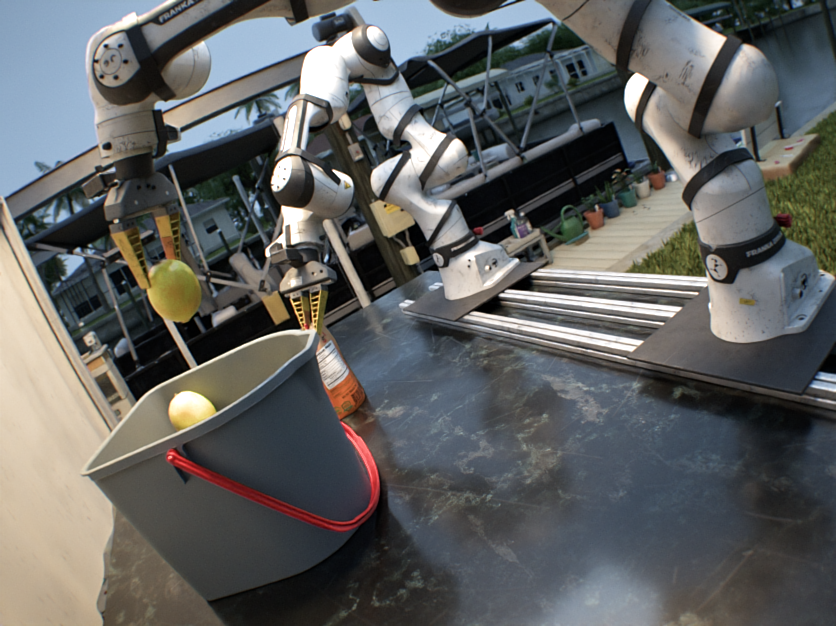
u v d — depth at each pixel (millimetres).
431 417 960
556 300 1124
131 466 614
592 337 912
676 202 4332
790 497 451
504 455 762
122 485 621
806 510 426
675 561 461
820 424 510
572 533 564
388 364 1288
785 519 431
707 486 528
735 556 428
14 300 1194
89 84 611
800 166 3399
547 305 1162
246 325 4336
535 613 482
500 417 862
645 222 4217
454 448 835
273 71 3734
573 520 583
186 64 593
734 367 635
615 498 584
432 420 948
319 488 694
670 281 963
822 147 3463
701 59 521
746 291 648
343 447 757
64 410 1216
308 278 1112
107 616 729
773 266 625
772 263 626
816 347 577
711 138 647
